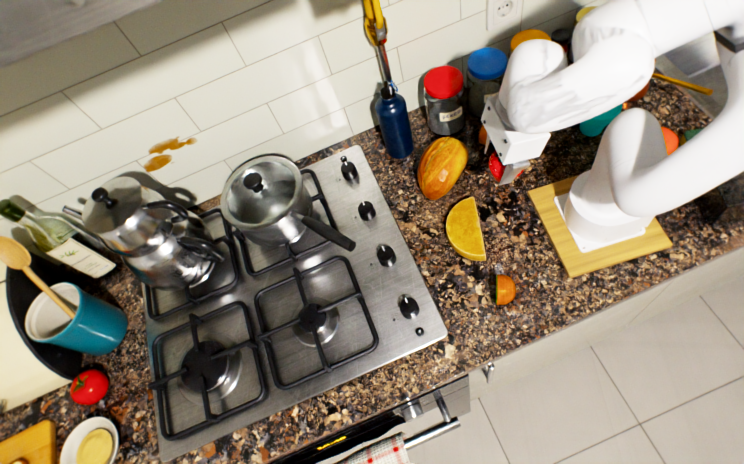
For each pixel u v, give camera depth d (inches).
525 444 60.19
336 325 34.91
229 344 35.76
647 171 22.73
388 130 38.33
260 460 31.58
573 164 38.16
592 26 20.17
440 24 37.22
